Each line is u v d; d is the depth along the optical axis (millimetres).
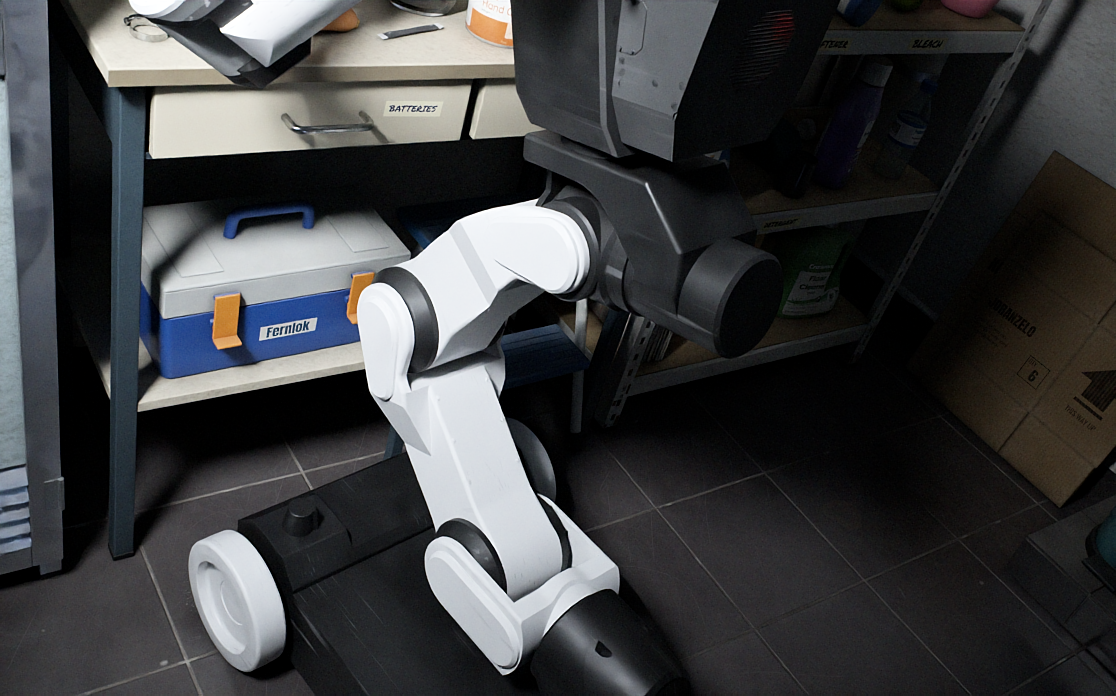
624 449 2173
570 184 1166
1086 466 2349
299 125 1324
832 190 2204
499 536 1421
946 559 2163
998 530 2280
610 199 1077
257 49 913
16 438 1389
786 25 980
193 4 881
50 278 1262
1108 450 2314
